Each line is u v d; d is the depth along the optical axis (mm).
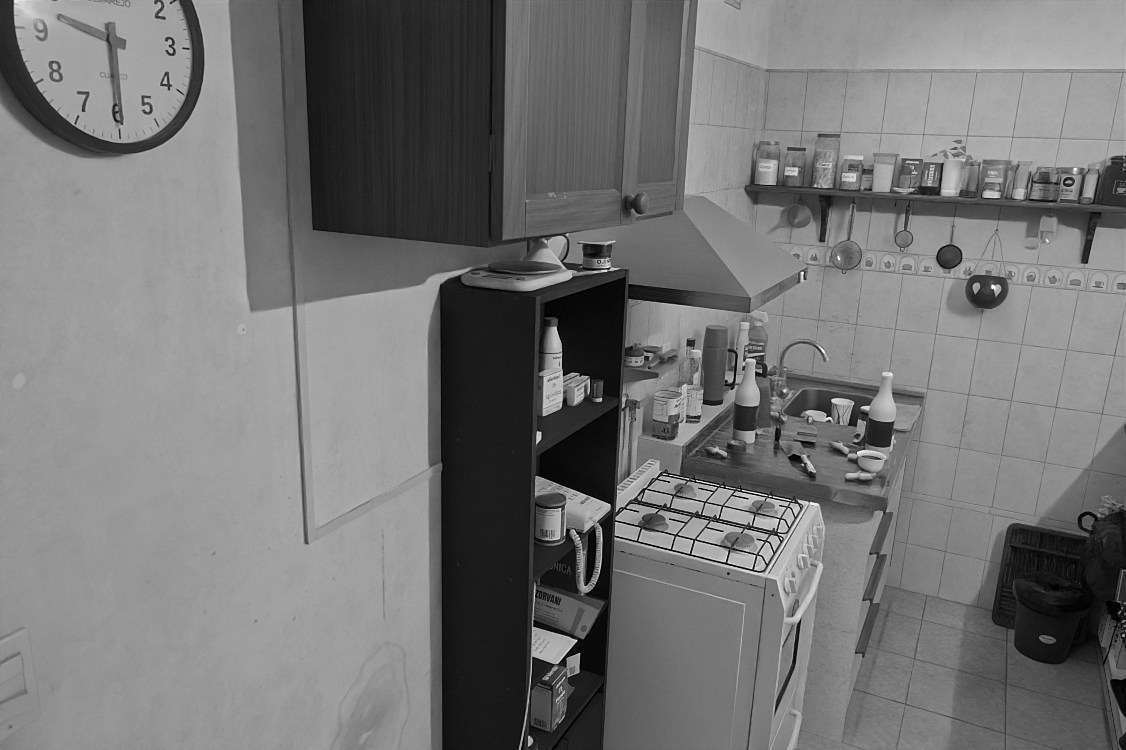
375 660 1663
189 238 1134
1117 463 3268
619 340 1989
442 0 1144
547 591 2027
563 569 2087
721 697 2182
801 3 3393
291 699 1459
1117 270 3127
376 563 1618
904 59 3278
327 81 1256
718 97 3006
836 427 3100
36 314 967
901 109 3320
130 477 1109
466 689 1873
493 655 1816
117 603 1121
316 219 1324
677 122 1739
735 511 2426
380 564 1629
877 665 3190
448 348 1687
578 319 2023
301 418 1368
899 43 3273
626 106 1393
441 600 1850
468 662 1852
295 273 1306
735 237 2157
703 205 2205
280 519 1368
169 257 1111
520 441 1662
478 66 1142
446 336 1683
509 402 1652
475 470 1726
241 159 1191
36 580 1016
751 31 3241
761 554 2178
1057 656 3225
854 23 3326
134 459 1110
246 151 1196
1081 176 3053
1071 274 3194
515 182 1186
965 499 3543
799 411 3552
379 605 1647
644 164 1622
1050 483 3387
